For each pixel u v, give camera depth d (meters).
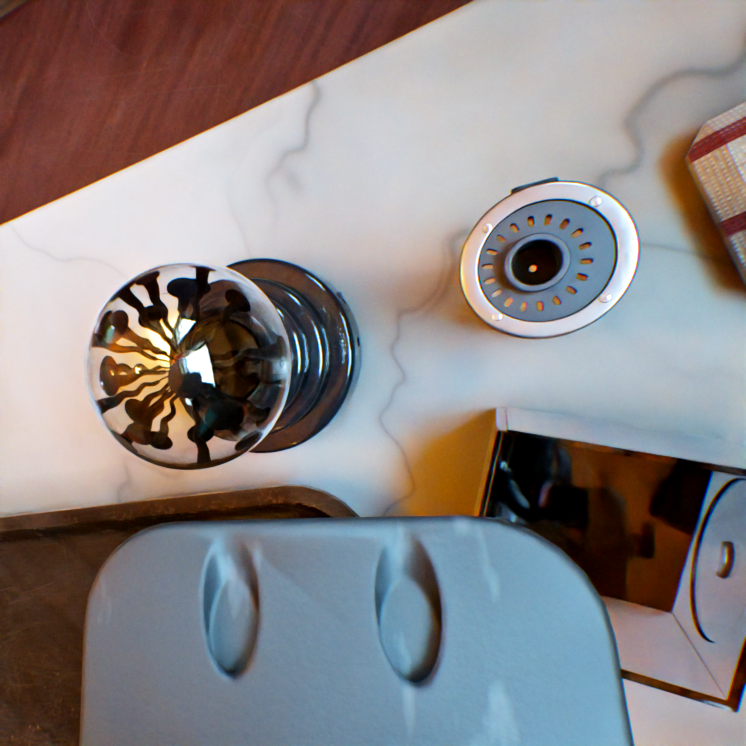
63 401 0.397
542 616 0.056
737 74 0.255
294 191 0.324
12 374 0.410
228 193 0.338
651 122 0.266
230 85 0.607
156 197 0.354
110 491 0.392
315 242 0.323
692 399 0.272
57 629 0.419
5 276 0.402
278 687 0.061
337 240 0.319
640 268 0.273
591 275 0.186
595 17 0.269
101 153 0.669
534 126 0.281
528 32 0.278
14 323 0.404
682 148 0.263
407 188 0.303
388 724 0.058
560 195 0.185
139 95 0.644
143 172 0.355
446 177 0.296
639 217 0.271
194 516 0.353
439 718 0.057
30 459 0.413
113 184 0.364
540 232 0.189
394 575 0.061
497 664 0.056
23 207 0.716
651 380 0.276
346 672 0.059
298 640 0.061
